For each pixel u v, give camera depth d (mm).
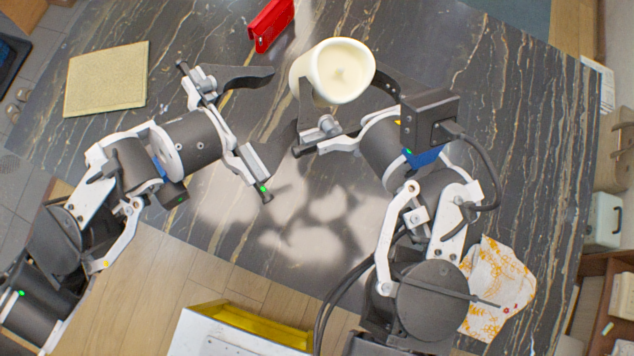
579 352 1083
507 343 605
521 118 710
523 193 672
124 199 291
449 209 287
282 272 639
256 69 410
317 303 1338
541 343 602
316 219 661
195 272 1363
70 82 720
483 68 737
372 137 349
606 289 922
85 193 292
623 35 1432
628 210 1147
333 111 710
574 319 1230
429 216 296
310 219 661
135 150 312
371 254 343
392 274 303
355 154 386
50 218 289
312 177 679
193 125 340
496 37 758
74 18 1657
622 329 891
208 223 659
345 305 626
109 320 1312
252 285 1353
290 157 688
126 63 728
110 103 706
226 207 666
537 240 650
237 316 1183
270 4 669
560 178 680
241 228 657
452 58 742
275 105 713
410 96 278
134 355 1281
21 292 302
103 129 703
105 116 710
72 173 681
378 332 280
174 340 861
